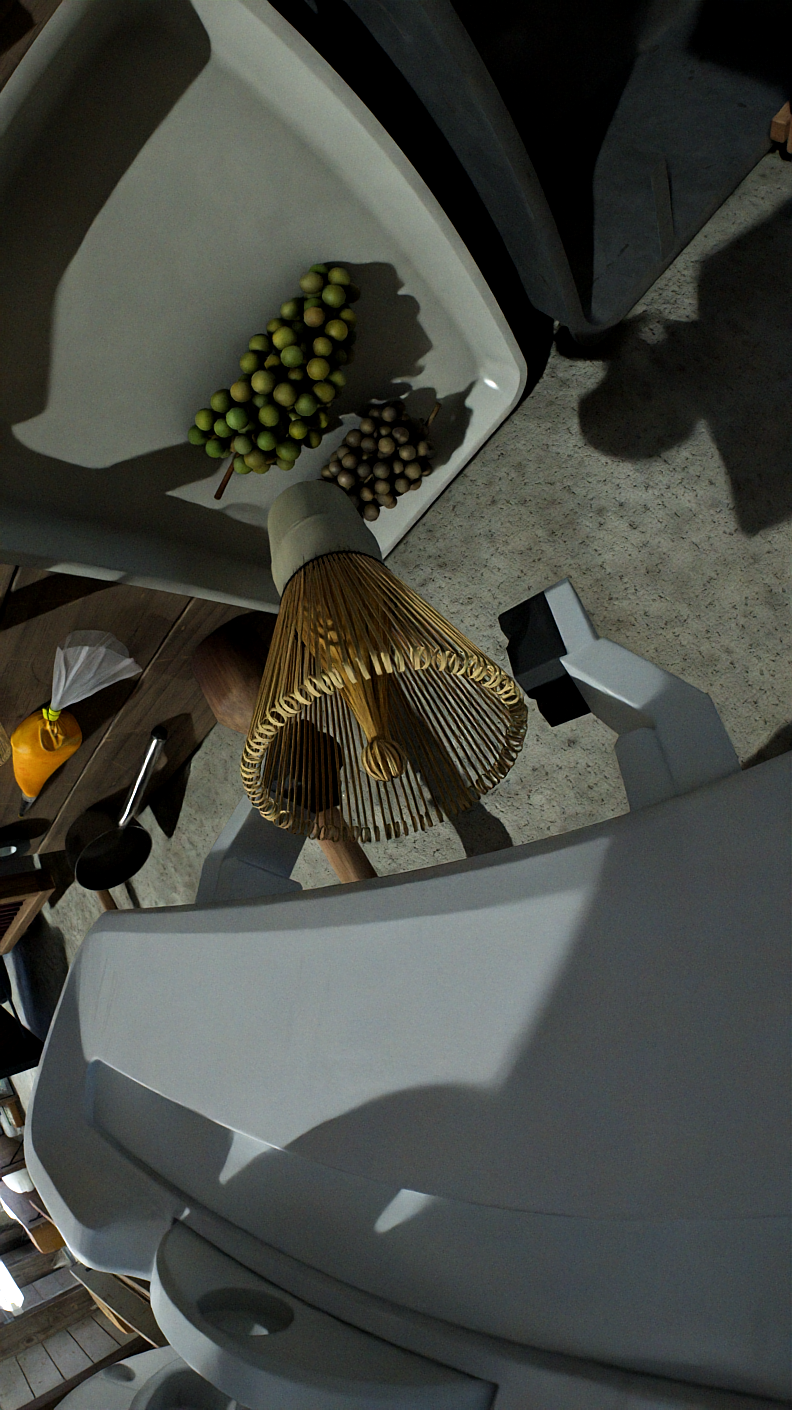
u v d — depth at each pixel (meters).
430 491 0.382
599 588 0.325
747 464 0.225
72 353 0.199
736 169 0.120
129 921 0.106
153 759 0.558
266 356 0.234
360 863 0.363
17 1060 0.907
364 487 0.327
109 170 0.128
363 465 0.309
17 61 0.069
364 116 0.115
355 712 0.092
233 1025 0.063
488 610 0.394
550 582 0.354
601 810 0.321
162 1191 0.051
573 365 0.318
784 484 0.205
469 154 0.151
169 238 0.168
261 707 0.075
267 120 0.126
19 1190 1.304
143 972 0.089
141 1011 0.082
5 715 0.405
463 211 0.216
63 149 0.111
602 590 0.323
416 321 0.264
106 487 0.278
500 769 0.086
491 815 0.388
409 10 0.065
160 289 0.190
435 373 0.311
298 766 0.104
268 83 0.106
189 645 0.463
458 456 0.360
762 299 0.176
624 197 0.201
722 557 0.250
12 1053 0.923
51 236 0.144
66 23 0.052
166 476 0.293
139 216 0.153
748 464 0.224
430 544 0.433
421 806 0.437
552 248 0.185
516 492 0.371
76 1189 0.054
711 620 0.260
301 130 0.134
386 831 0.100
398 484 0.322
